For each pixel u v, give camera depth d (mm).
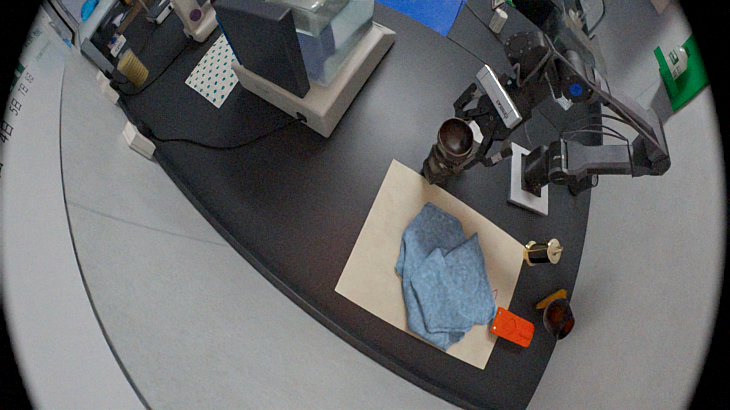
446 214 529
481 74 300
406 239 495
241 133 563
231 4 284
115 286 105
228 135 562
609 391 210
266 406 146
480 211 536
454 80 597
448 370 474
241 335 214
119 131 358
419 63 604
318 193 538
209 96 585
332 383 252
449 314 457
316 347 324
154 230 229
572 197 548
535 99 291
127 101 602
